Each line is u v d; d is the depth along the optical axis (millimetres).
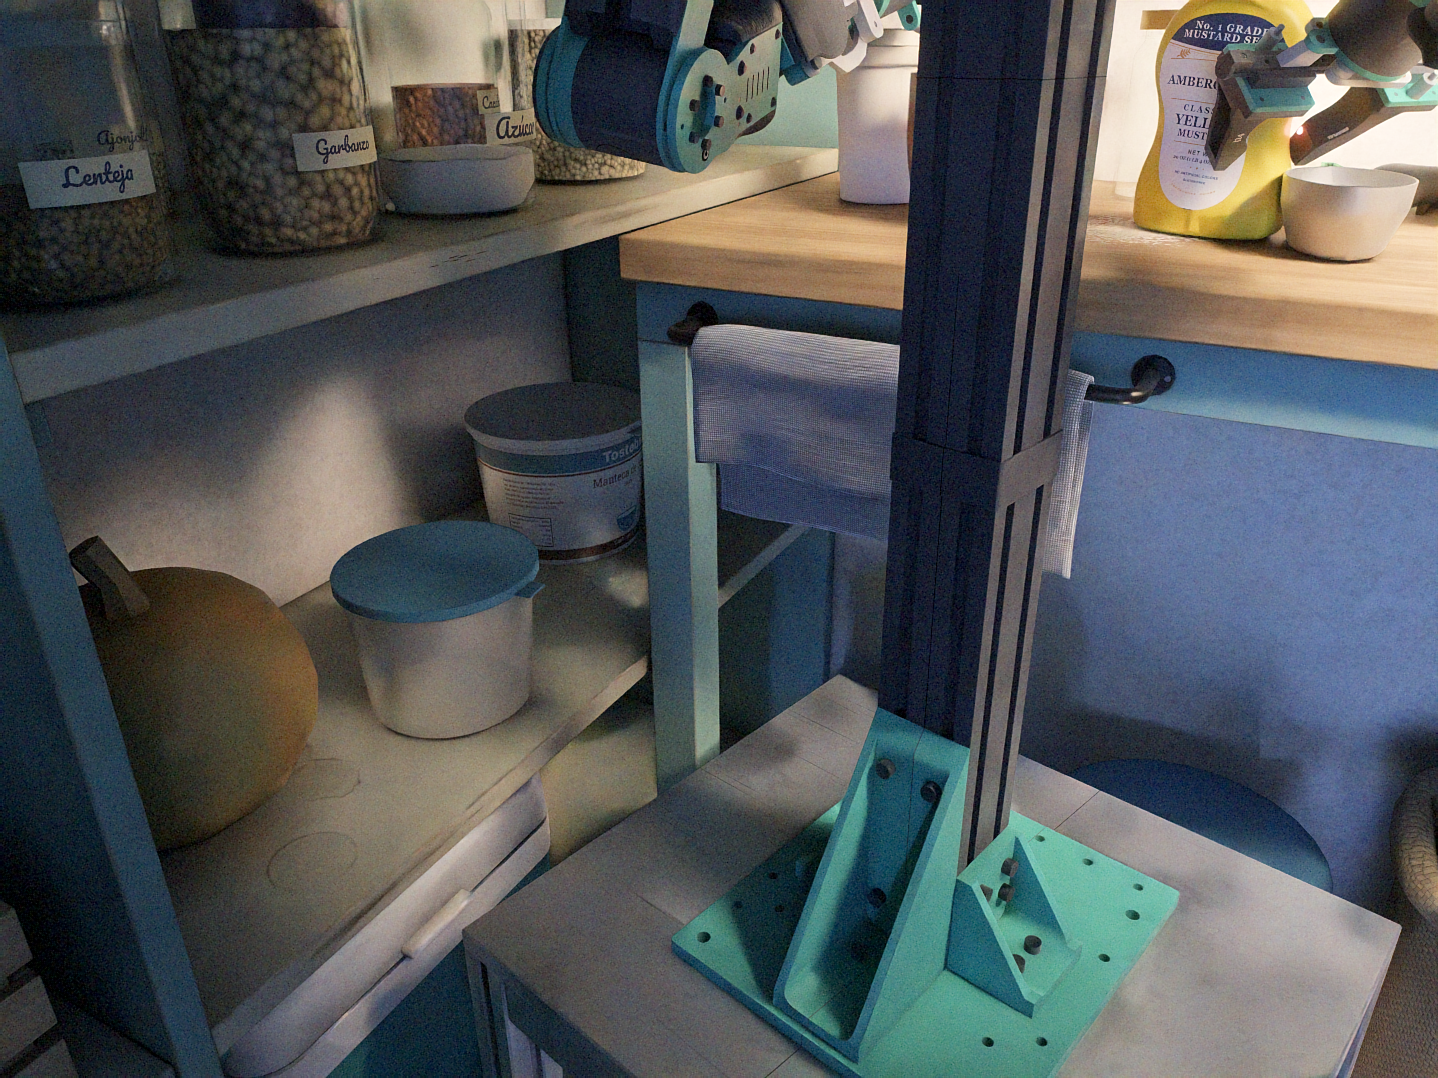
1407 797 920
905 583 582
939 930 623
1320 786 1128
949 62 472
